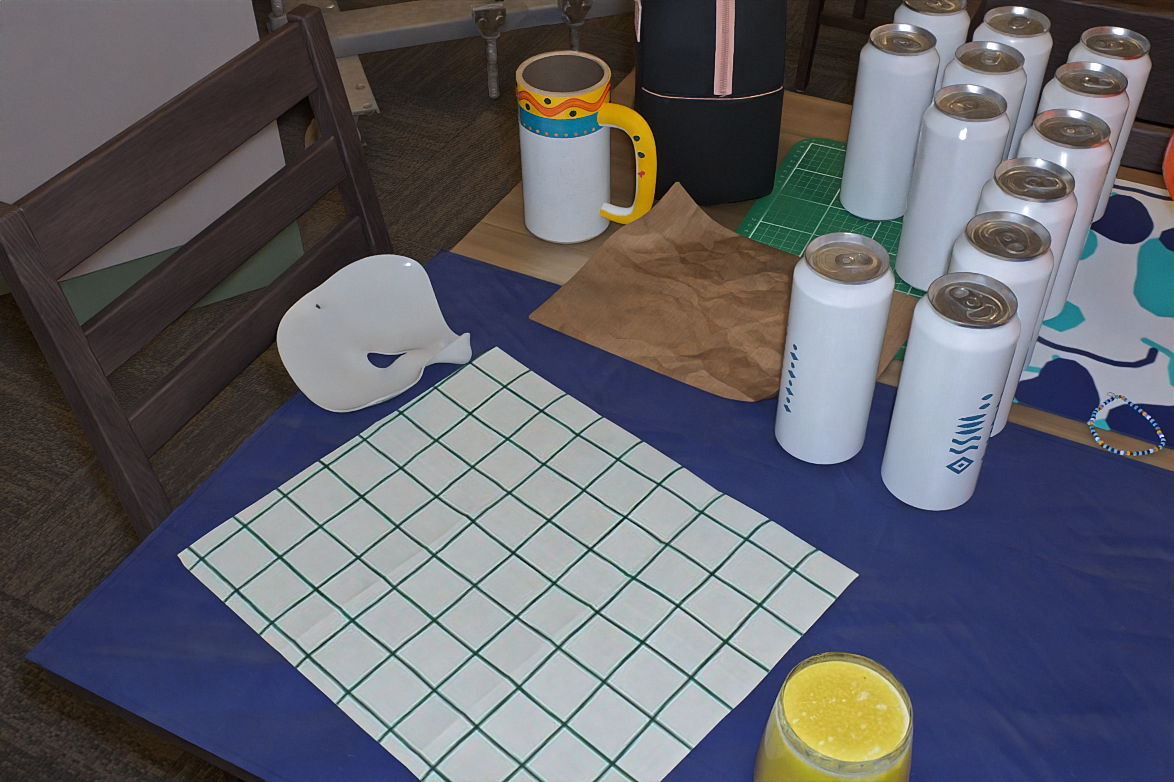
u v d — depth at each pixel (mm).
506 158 2627
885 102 1027
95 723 1606
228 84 1131
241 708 743
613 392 950
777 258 1072
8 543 1838
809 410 850
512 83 2872
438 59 2966
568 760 710
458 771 704
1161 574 811
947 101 949
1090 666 758
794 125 1248
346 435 918
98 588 813
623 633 774
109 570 1797
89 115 1944
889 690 630
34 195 975
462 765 707
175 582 816
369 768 712
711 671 751
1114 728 726
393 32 2650
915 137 1053
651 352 983
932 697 743
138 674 762
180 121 1089
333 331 982
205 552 827
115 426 1076
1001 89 981
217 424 2024
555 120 1014
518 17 2718
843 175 1108
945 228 982
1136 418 919
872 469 885
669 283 1051
